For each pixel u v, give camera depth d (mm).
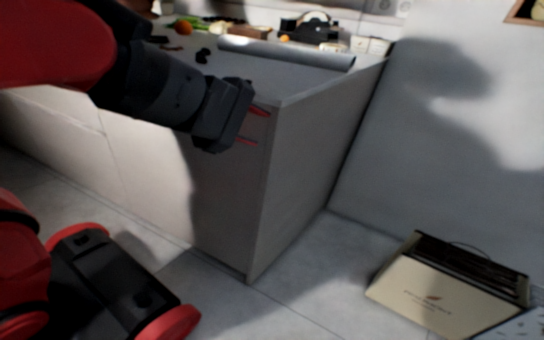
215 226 948
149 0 1173
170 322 782
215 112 335
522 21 733
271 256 1131
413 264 880
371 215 1372
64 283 877
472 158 990
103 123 921
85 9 193
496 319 821
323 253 1260
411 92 965
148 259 1153
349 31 1155
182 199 954
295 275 1151
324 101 708
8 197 549
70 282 882
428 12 819
